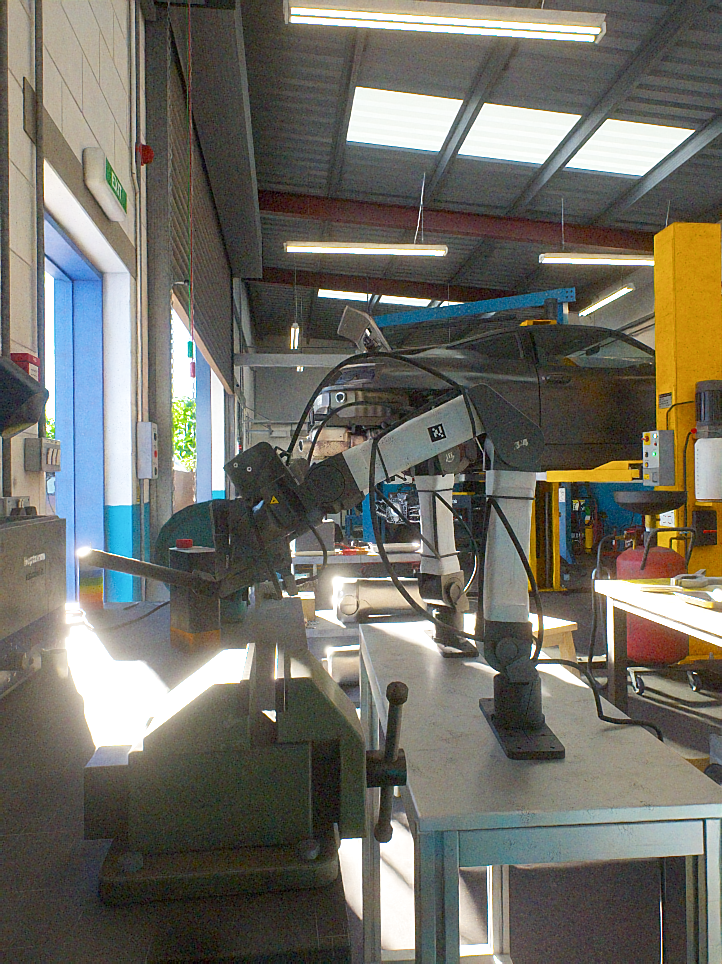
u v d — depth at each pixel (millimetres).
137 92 3150
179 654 1291
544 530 7260
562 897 2004
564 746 853
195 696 555
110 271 3017
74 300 2966
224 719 553
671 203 8314
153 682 1113
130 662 1238
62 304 2960
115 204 2518
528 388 4952
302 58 5921
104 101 2638
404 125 6910
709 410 4268
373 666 1228
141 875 532
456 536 10126
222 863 547
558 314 9285
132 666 1211
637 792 726
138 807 558
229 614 1570
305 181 8340
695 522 4382
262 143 7466
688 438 4371
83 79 2359
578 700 1028
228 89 4176
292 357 7793
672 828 700
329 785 595
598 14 3833
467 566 9569
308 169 8015
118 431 3031
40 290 1850
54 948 479
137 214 3141
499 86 6148
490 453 916
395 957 1562
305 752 573
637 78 5632
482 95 6011
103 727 911
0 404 303
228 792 566
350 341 17458
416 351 8850
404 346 17651
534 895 2015
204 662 1232
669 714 3532
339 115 6791
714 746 2391
